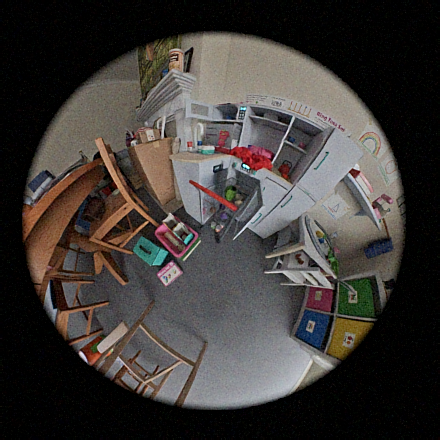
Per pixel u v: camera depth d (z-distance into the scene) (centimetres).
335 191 19.7
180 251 56.6
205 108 25.8
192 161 28.2
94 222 20.9
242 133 32.4
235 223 85.7
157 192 67.9
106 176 55.1
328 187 15.2
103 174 19.0
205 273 55.8
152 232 69.2
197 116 25.9
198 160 27.9
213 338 23.1
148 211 83.1
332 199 24.1
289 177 39.8
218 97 20.5
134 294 33.2
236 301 43.7
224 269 58.9
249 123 28.2
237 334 25.1
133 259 50.4
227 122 32.6
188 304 39.8
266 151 37.4
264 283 51.8
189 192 53.2
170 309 34.7
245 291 48.5
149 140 30.3
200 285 49.9
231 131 29.1
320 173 15.6
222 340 21.9
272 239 78.2
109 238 38.5
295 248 35.9
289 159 35.2
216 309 39.4
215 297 45.3
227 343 19.8
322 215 36.7
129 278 39.6
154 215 80.9
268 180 39.2
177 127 37.0
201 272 56.0
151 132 26.9
